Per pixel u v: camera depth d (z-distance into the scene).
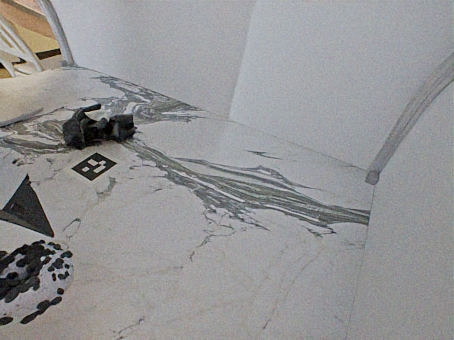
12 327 0.248
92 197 0.379
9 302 0.198
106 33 0.626
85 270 0.295
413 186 0.273
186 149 0.487
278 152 0.503
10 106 0.543
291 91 0.467
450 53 0.325
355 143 0.461
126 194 0.389
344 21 0.353
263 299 0.287
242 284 0.298
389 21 0.330
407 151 0.344
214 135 0.532
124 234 0.336
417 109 0.355
